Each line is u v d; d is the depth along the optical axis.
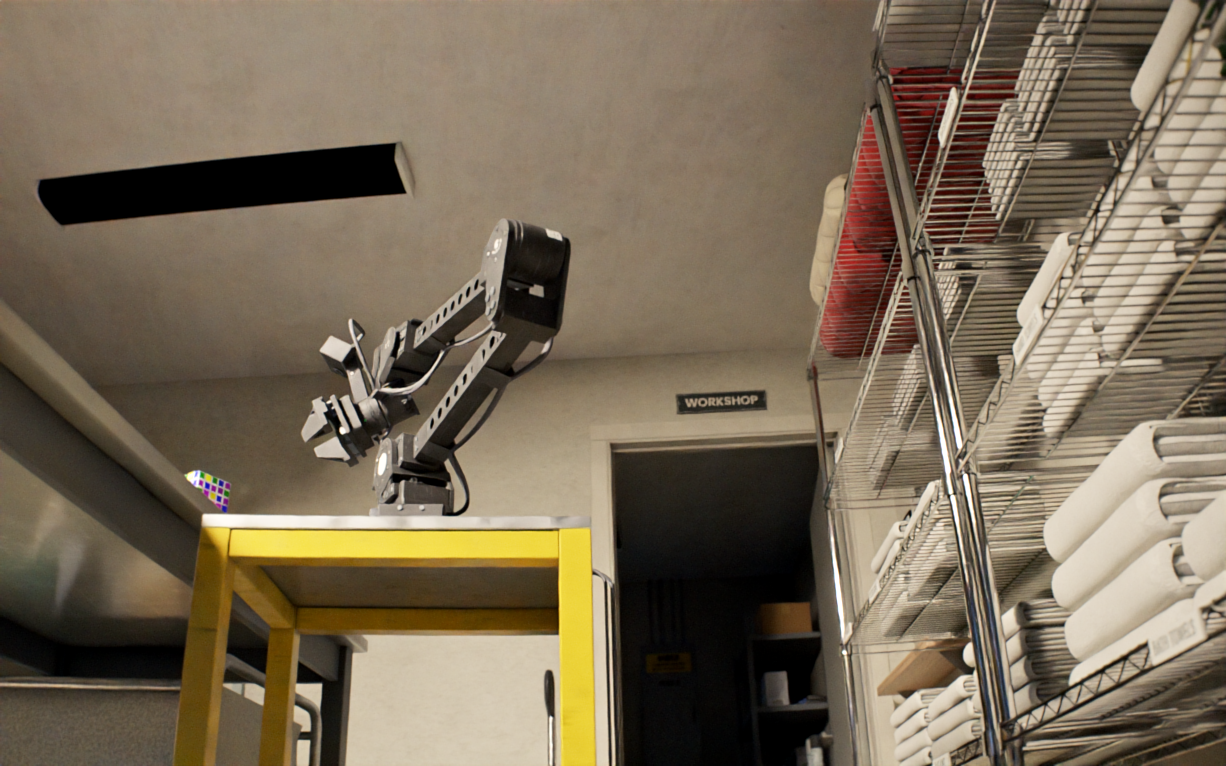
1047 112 1.400
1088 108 1.395
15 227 3.287
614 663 1.329
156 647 2.118
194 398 4.263
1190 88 0.981
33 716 1.446
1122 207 1.166
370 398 1.543
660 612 6.884
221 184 3.048
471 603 1.447
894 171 1.838
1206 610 0.770
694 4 2.574
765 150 3.099
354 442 1.525
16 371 1.011
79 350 4.051
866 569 3.737
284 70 2.728
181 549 1.393
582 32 2.654
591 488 3.958
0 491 1.309
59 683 1.448
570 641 1.112
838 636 3.993
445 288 3.741
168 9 2.500
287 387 4.259
